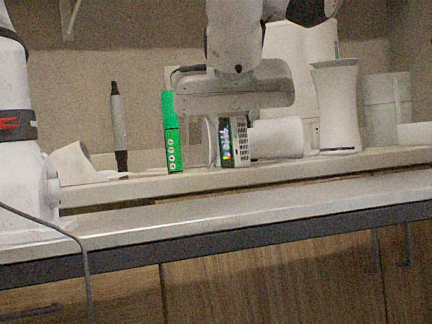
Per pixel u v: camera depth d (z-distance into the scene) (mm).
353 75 2009
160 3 2261
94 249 1134
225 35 1698
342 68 1994
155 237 1173
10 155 1195
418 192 1380
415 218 1378
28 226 1154
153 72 2247
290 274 1840
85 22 2170
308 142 2185
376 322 1934
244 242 1237
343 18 2514
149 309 1698
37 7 2118
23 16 2102
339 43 2506
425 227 2003
